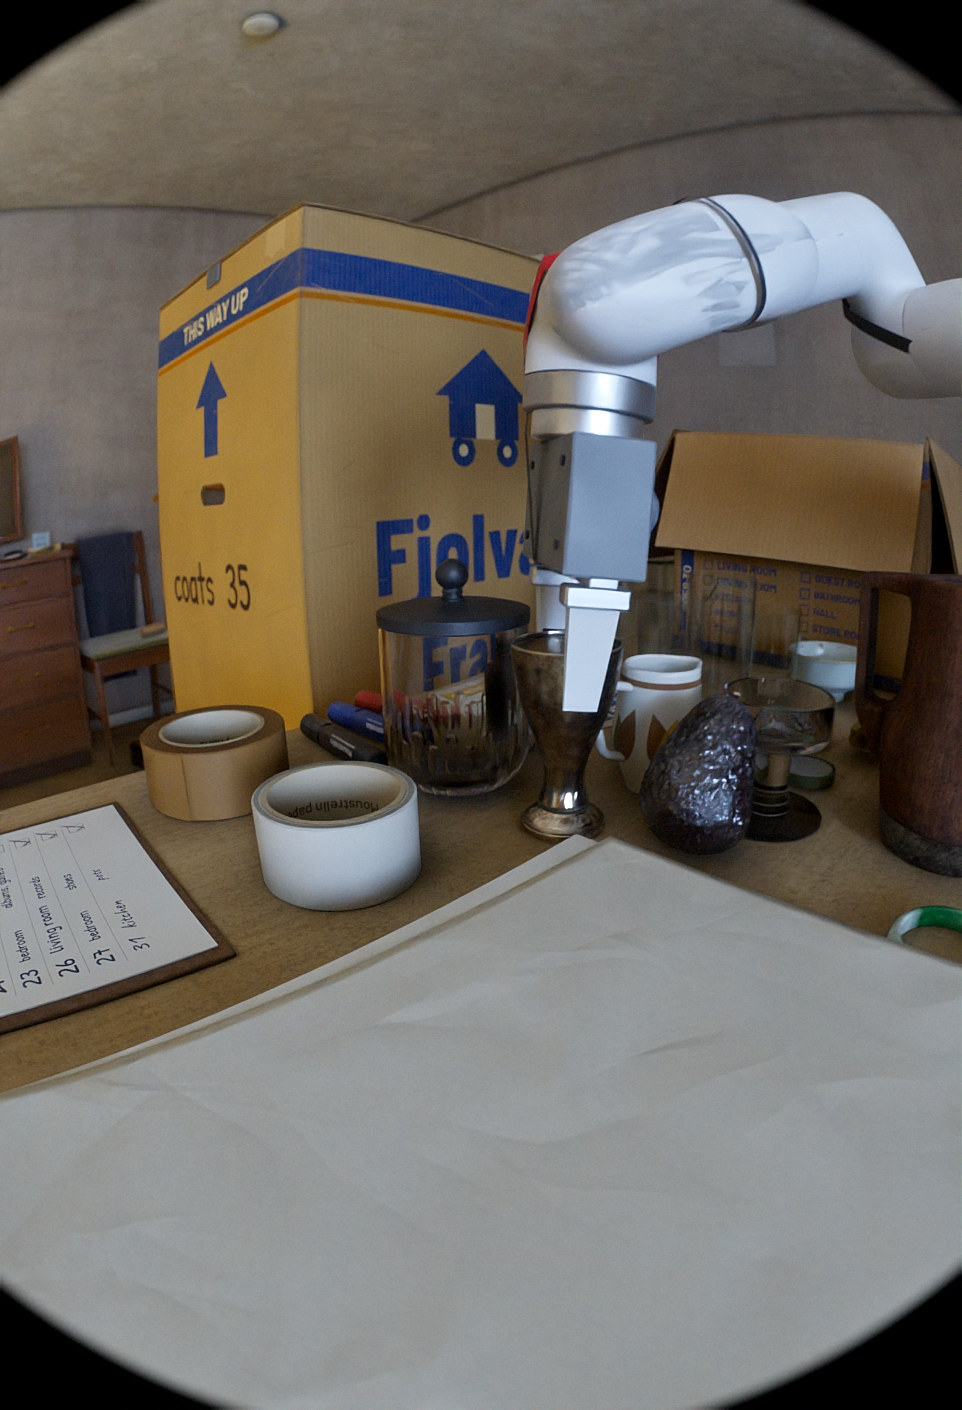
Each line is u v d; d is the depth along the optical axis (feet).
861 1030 0.681
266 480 2.714
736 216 0.921
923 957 0.787
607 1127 0.605
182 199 8.136
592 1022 0.774
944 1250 0.330
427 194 9.347
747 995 0.789
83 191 6.806
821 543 2.271
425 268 2.680
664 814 1.263
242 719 1.753
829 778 1.573
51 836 1.357
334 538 2.685
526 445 1.318
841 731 1.966
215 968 1.002
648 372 1.166
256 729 1.614
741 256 0.938
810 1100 0.592
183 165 6.949
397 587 2.951
